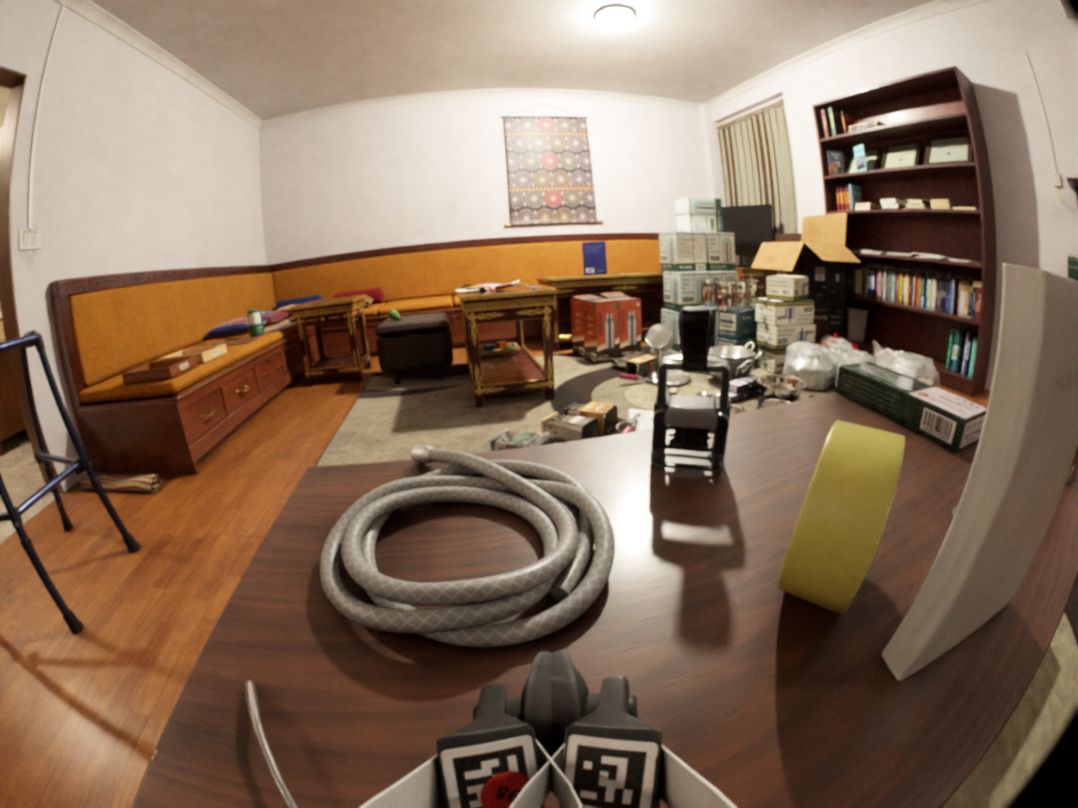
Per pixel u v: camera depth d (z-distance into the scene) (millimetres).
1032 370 58
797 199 3163
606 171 4367
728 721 126
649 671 170
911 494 236
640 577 243
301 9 1967
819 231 2633
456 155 4181
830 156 2361
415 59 3088
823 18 1719
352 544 259
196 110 2536
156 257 2256
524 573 218
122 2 1107
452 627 197
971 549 81
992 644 68
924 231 1790
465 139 4147
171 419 1500
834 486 156
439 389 2609
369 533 298
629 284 3348
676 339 3052
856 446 161
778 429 420
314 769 118
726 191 4340
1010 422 70
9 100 751
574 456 429
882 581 169
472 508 350
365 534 295
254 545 1103
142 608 746
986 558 75
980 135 983
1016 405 67
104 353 1636
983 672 58
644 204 4495
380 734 144
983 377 1361
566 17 2484
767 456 367
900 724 73
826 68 2232
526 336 3936
